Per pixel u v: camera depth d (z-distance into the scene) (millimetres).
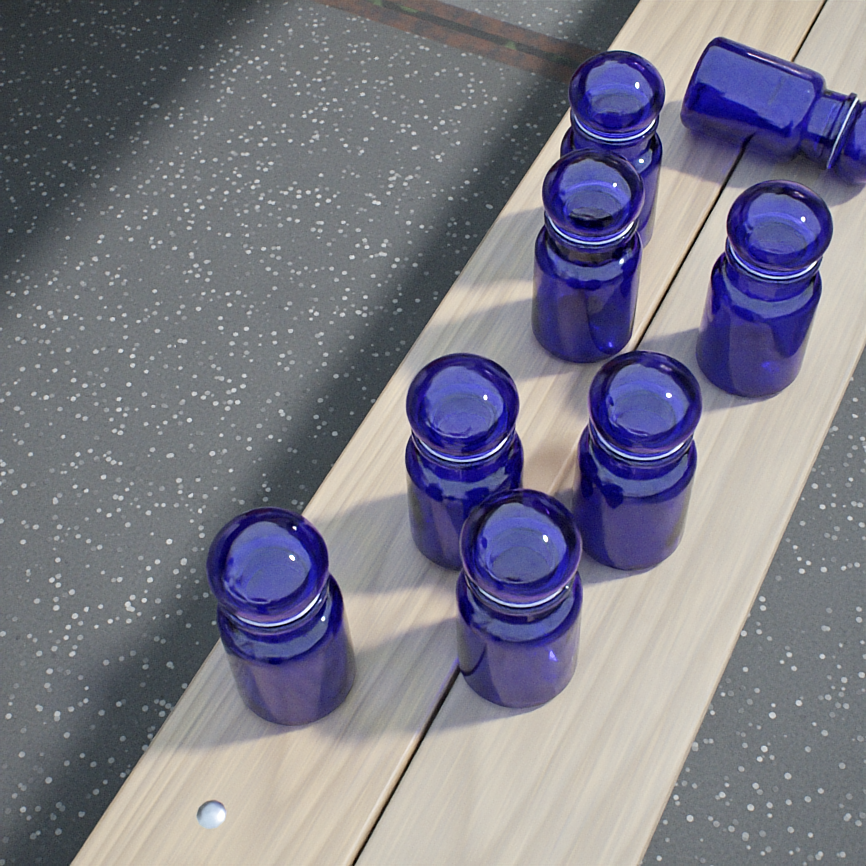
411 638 755
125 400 1439
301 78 1711
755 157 953
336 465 821
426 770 712
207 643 1277
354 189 1600
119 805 707
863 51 1010
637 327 872
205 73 1722
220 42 1755
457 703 732
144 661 1269
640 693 732
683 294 886
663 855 1152
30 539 1347
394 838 692
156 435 1412
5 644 1284
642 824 692
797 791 1179
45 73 1732
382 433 832
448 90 1690
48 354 1477
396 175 1611
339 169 1619
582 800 700
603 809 697
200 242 1561
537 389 847
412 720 728
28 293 1527
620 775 707
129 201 1601
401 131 1652
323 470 1381
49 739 1229
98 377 1457
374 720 728
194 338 1483
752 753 1200
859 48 1012
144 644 1279
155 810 705
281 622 648
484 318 880
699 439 822
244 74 1719
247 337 1481
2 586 1318
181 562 1327
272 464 1387
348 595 771
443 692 739
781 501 796
